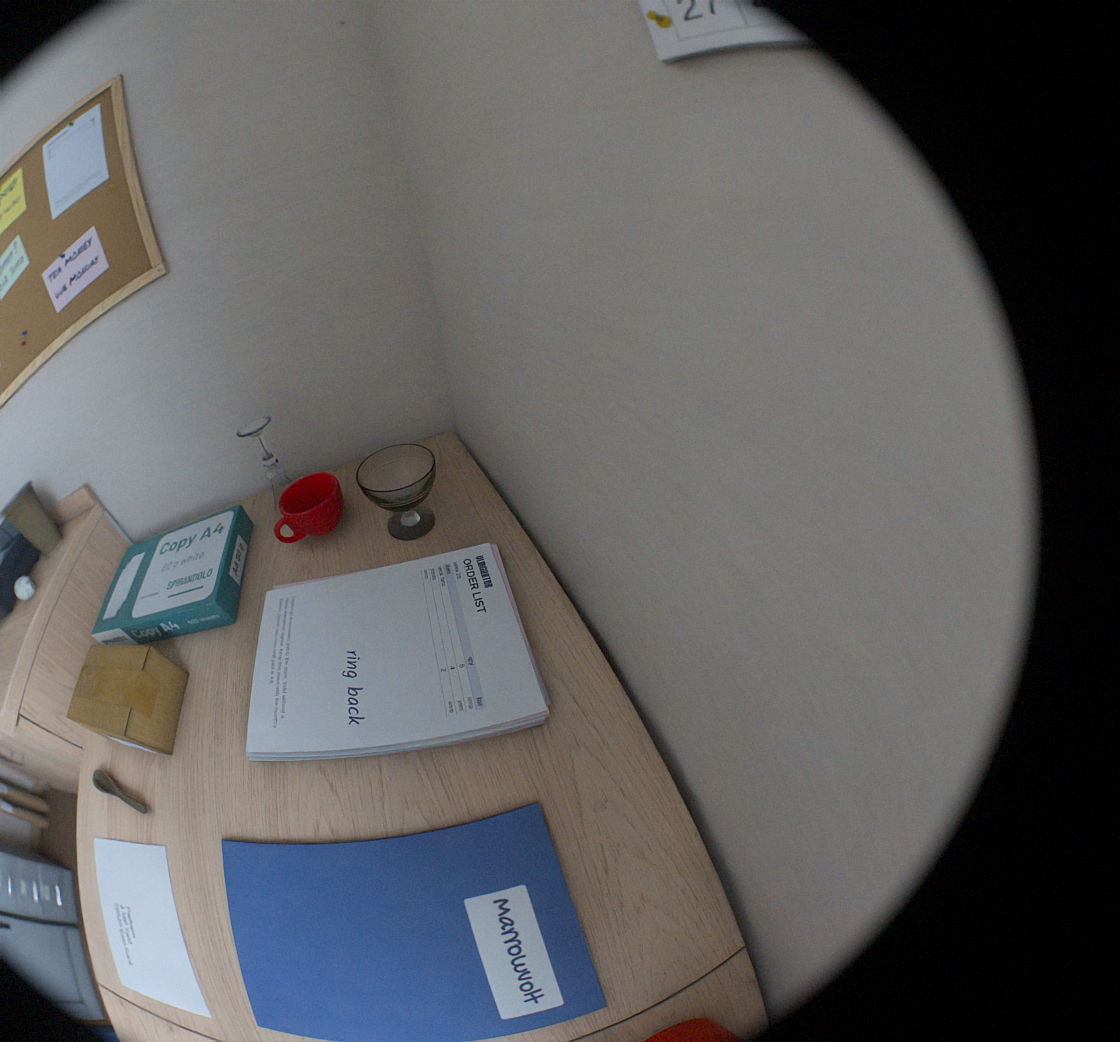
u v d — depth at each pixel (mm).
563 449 312
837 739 63
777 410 95
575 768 235
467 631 334
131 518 595
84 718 232
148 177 228
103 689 263
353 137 299
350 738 270
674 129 59
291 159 300
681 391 151
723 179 59
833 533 78
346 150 313
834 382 62
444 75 152
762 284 75
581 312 207
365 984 98
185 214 301
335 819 231
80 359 363
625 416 208
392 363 577
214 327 440
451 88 161
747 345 98
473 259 328
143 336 398
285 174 315
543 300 245
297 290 449
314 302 470
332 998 82
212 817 226
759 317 85
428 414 663
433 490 548
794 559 102
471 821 219
